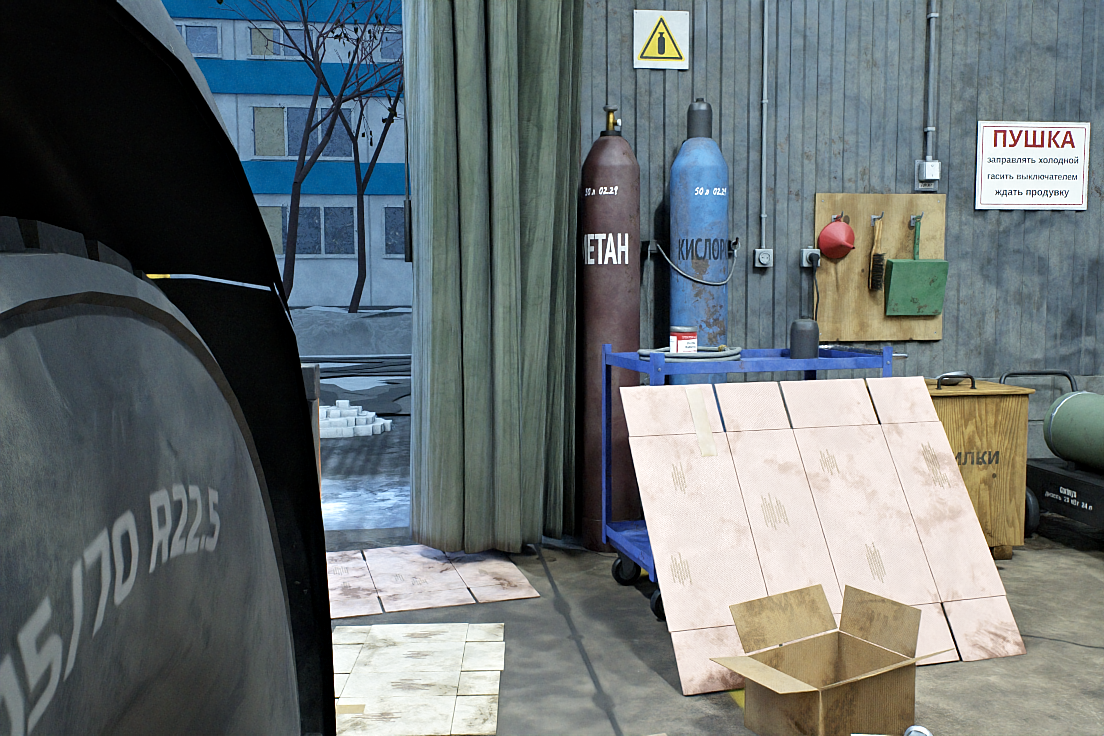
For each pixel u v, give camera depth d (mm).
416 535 3492
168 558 375
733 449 2658
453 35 3242
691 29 3755
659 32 3726
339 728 2132
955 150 3945
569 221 3462
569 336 3512
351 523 4019
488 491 3394
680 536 2493
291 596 901
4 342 255
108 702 318
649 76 3743
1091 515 3426
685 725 2152
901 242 3921
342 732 2113
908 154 3919
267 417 789
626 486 3548
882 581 2564
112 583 304
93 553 285
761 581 2483
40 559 252
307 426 766
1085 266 4065
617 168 3440
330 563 3415
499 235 3295
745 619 2171
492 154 3307
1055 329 4072
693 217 3506
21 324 267
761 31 3786
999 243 4005
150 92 482
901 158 3916
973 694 2309
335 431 6348
